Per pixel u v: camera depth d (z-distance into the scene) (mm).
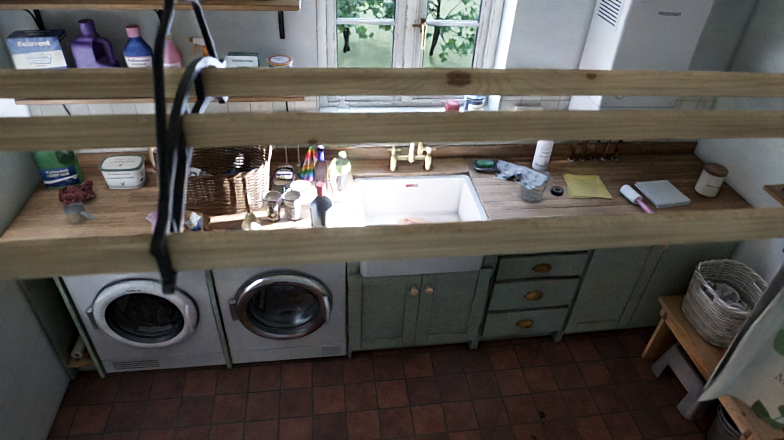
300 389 2615
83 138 429
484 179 2617
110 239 383
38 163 2231
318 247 402
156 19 2149
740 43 2619
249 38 2256
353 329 2608
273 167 2579
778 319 564
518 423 2541
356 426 2474
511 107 2650
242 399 2547
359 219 2321
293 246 399
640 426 2565
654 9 2147
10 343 2077
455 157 2772
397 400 2602
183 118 439
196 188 2128
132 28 2008
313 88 544
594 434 2517
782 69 2380
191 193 2143
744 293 2556
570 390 2713
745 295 2547
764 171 2509
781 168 2412
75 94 509
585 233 437
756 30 2515
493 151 2782
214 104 2403
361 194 2620
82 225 2133
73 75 500
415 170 2642
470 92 574
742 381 675
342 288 2473
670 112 516
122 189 2351
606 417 2596
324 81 541
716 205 2569
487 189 2546
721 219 458
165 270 383
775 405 649
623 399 2687
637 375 2815
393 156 2582
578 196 2546
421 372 2746
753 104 2558
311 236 402
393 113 471
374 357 2804
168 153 406
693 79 608
